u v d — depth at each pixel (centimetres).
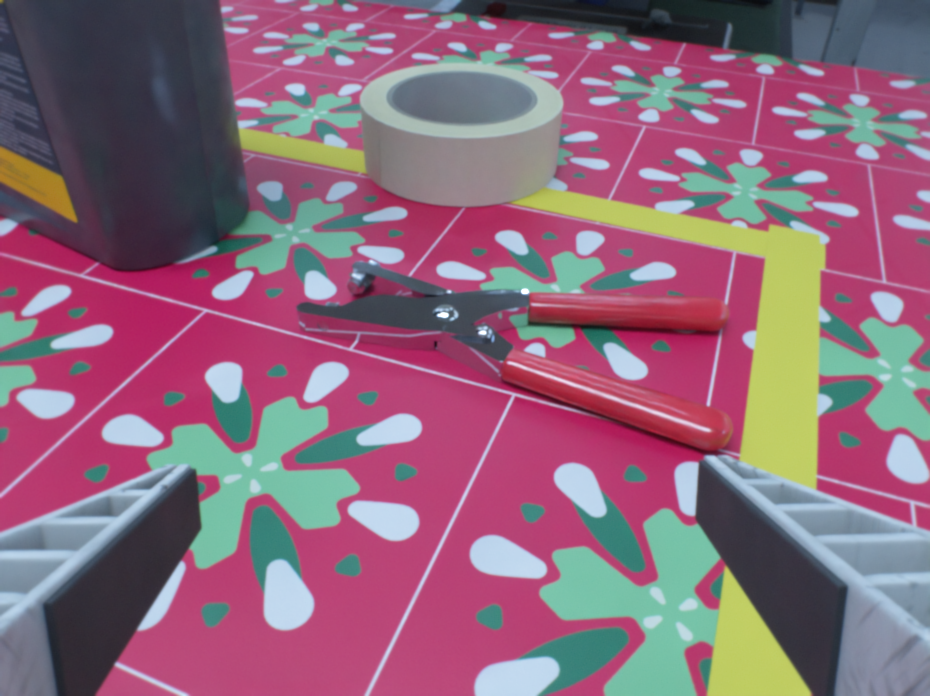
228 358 27.9
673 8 128.1
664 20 95.5
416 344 28.3
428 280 32.3
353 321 28.2
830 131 46.7
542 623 19.6
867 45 309.2
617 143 44.3
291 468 23.7
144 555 9.8
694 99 50.5
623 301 29.4
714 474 11.4
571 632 19.4
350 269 32.8
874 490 23.4
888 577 7.7
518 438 24.9
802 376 27.7
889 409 26.4
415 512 22.4
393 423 25.4
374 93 39.4
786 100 50.9
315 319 28.6
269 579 20.5
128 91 27.4
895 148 44.9
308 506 22.5
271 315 30.0
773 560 9.3
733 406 26.4
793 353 28.8
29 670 7.2
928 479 23.8
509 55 57.0
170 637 19.0
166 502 10.6
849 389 27.3
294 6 66.9
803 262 34.1
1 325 29.1
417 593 20.2
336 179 39.7
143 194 30.1
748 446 24.8
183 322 29.5
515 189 37.8
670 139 45.0
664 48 59.4
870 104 50.8
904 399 26.9
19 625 7.0
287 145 43.0
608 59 56.8
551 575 20.8
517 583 20.5
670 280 32.7
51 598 7.6
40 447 24.1
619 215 37.2
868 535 8.8
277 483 23.2
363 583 20.4
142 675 18.2
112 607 8.8
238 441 24.5
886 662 7.0
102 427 24.9
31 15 25.3
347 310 28.7
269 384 26.8
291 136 44.0
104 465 23.5
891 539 8.7
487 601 20.1
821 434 25.4
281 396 26.3
